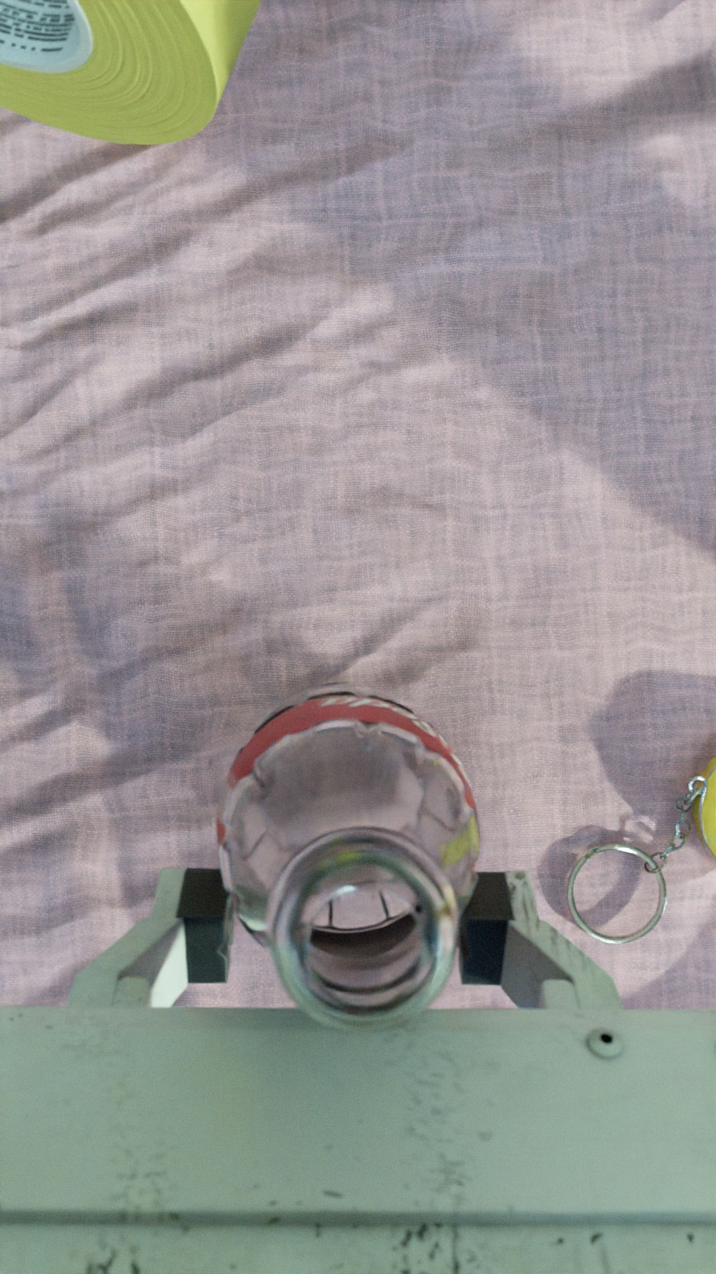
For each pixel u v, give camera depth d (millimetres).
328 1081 169
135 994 193
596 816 307
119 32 231
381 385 306
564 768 307
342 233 306
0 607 303
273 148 306
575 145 308
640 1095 168
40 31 266
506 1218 151
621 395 308
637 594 308
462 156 307
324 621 305
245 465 305
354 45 306
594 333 308
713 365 309
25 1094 165
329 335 306
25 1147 157
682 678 308
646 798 308
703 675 309
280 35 306
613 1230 151
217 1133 160
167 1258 146
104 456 304
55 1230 149
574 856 307
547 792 307
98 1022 178
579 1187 154
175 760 304
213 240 305
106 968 199
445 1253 148
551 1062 173
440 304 307
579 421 308
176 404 304
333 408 306
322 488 306
